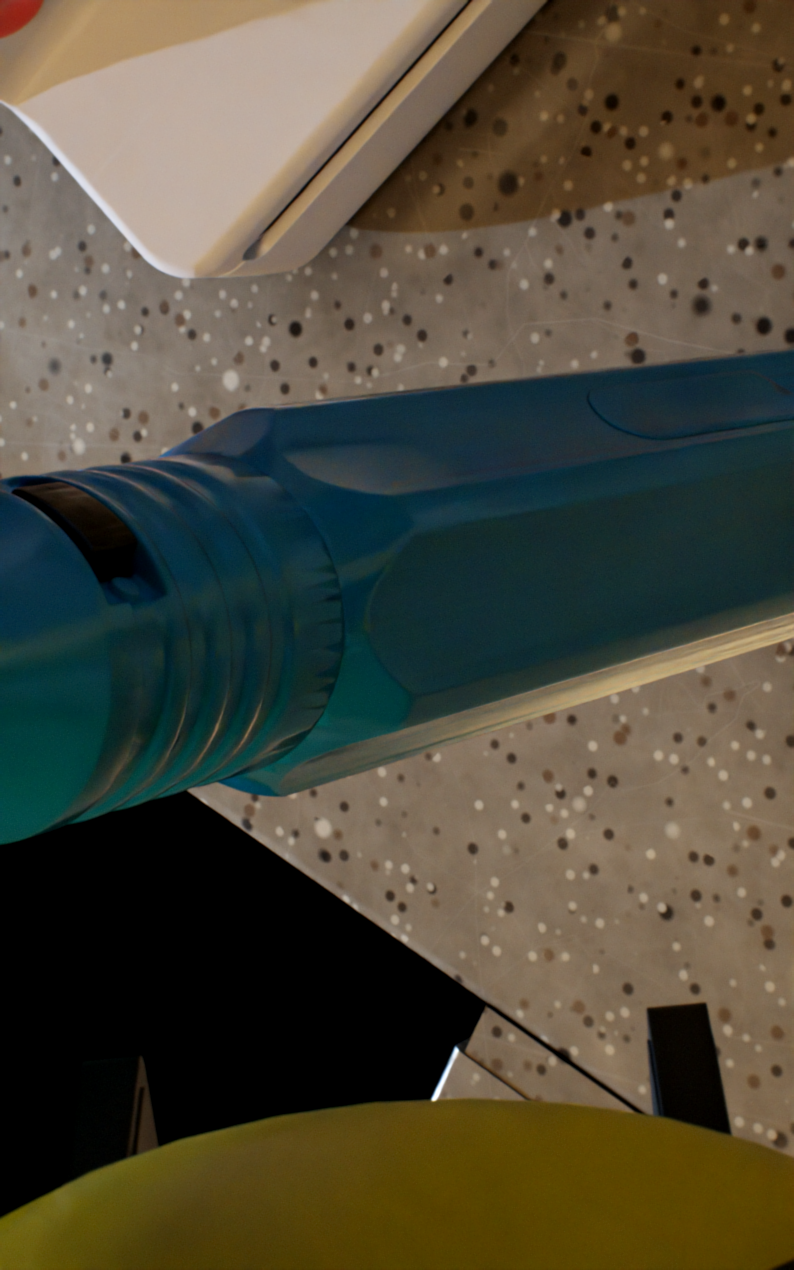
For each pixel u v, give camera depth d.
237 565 0.235
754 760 0.399
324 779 0.266
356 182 0.403
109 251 0.446
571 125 0.402
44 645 0.216
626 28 0.396
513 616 0.269
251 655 0.235
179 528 0.232
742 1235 0.157
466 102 0.410
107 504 0.229
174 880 1.604
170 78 0.392
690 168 0.393
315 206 0.400
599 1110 0.168
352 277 0.423
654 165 0.396
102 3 0.393
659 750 0.407
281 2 0.382
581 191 0.402
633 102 0.397
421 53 0.386
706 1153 0.164
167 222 0.397
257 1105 1.593
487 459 0.273
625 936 0.413
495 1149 0.161
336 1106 1.566
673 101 0.394
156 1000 1.621
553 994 0.421
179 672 0.227
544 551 0.273
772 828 0.399
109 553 0.224
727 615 0.307
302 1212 0.156
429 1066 1.531
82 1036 1.652
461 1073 0.430
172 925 1.609
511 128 0.407
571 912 0.417
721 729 0.401
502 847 0.422
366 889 0.435
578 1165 0.160
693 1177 0.161
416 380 0.420
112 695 0.219
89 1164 0.188
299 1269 0.152
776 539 0.318
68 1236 0.161
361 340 0.424
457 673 0.260
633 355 0.401
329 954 1.556
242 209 0.392
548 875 0.419
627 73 0.397
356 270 0.423
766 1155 0.167
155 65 0.392
